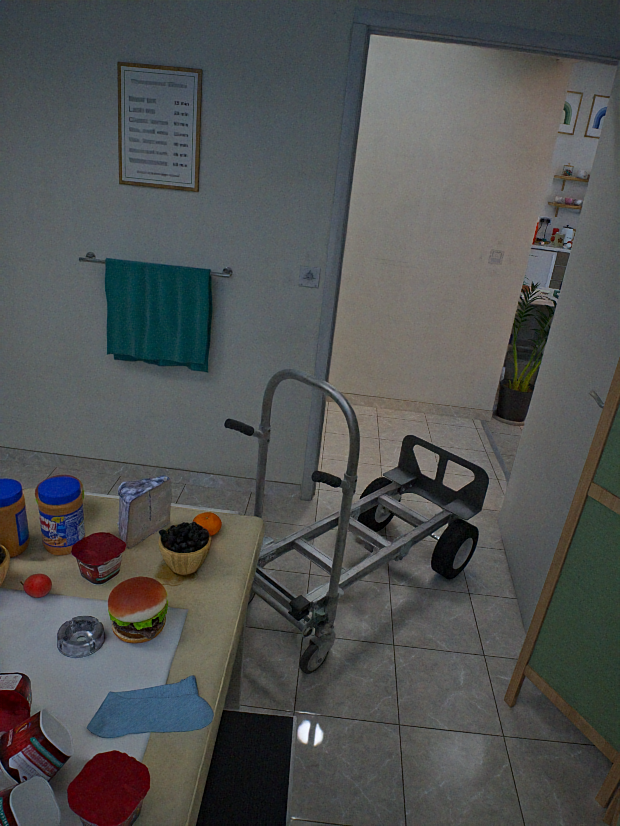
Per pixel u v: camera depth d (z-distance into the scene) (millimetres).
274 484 2938
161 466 2946
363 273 3739
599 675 1621
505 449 3709
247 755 1485
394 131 3395
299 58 2188
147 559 1398
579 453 1986
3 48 2227
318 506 2915
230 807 1360
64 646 1108
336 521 2394
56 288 2608
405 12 2105
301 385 2724
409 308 3810
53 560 1357
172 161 2351
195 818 896
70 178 2414
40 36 2204
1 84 2281
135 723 1001
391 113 3357
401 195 3535
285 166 2347
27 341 2720
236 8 2132
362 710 1875
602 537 1570
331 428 3724
